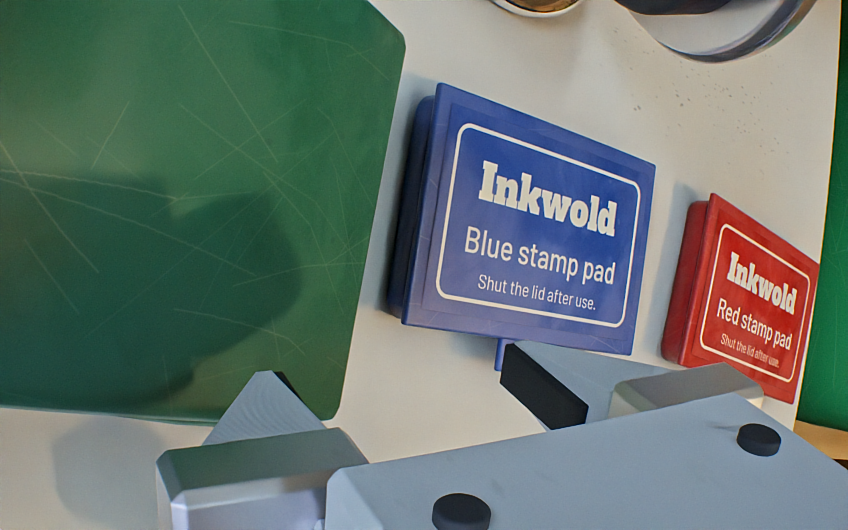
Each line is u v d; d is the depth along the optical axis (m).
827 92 0.456
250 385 0.137
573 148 0.301
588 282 0.309
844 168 0.527
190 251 0.153
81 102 0.130
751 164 0.404
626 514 0.095
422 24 0.276
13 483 0.203
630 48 0.342
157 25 0.140
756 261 0.382
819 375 0.517
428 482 0.097
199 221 0.154
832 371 0.510
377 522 0.089
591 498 0.097
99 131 0.133
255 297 0.168
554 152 0.295
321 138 0.178
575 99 0.322
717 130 0.383
